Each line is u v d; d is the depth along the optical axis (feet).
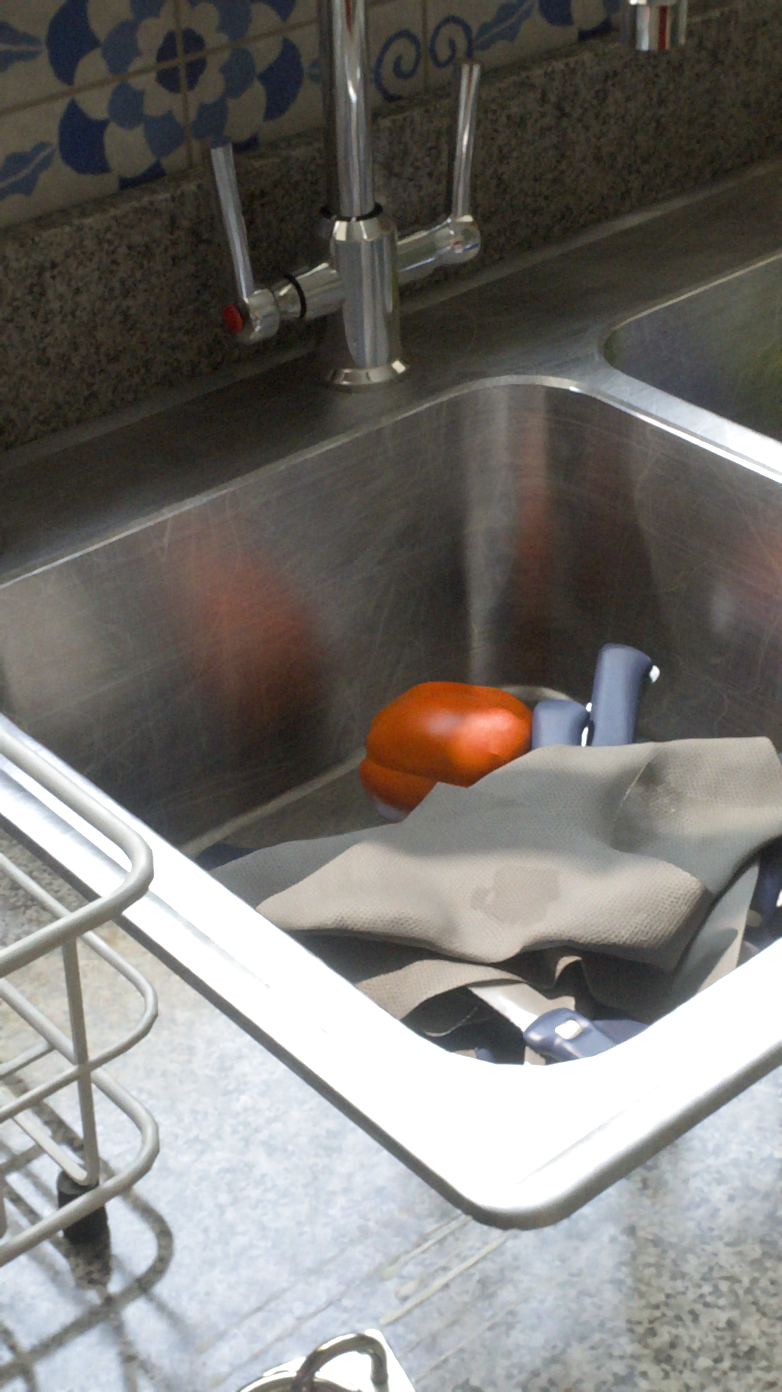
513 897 3.003
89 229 3.261
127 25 3.243
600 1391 1.875
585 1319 1.939
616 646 3.410
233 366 3.539
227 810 3.455
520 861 3.051
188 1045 2.248
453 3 3.642
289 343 3.603
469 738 3.242
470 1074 2.188
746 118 4.144
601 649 3.410
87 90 3.244
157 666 3.254
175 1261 2.011
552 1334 1.927
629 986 3.026
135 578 3.168
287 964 2.335
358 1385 1.876
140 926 2.390
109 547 3.117
